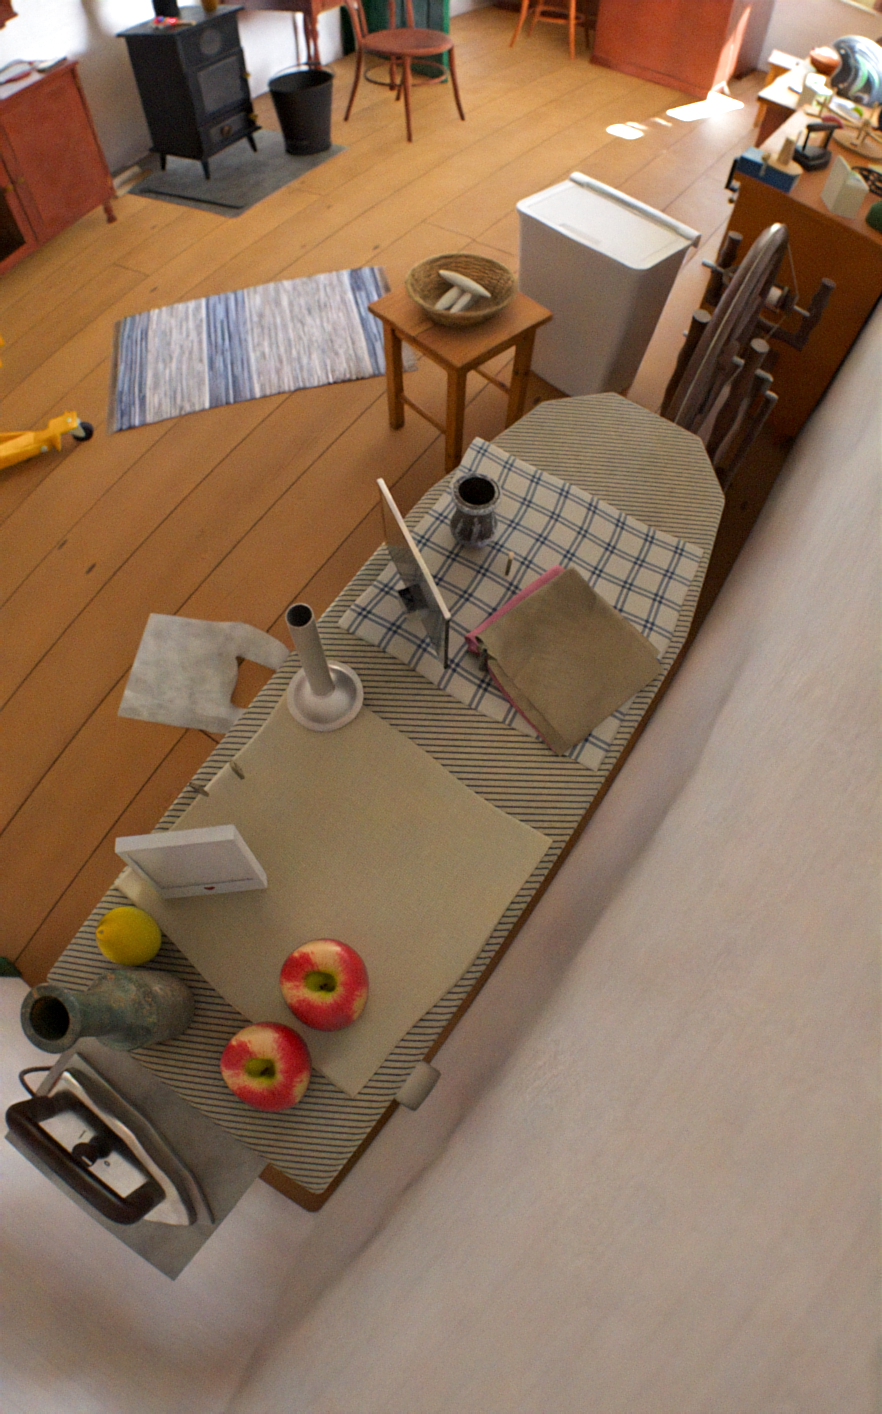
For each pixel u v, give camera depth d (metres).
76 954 0.656
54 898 1.488
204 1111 0.604
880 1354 0.086
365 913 0.678
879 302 1.370
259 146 2.668
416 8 2.625
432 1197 0.545
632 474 0.871
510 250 2.309
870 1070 0.167
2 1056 1.035
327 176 2.533
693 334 1.134
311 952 0.597
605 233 1.516
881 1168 0.133
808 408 1.766
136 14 2.046
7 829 1.544
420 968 0.659
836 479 0.842
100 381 2.071
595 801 1.583
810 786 0.369
